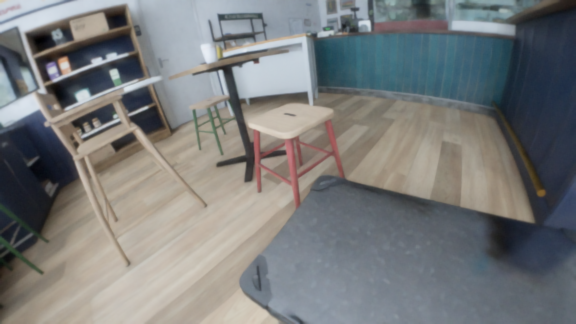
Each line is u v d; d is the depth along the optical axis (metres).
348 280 0.313
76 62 1.432
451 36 1.492
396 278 0.295
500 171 0.884
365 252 0.355
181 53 2.430
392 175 1.062
